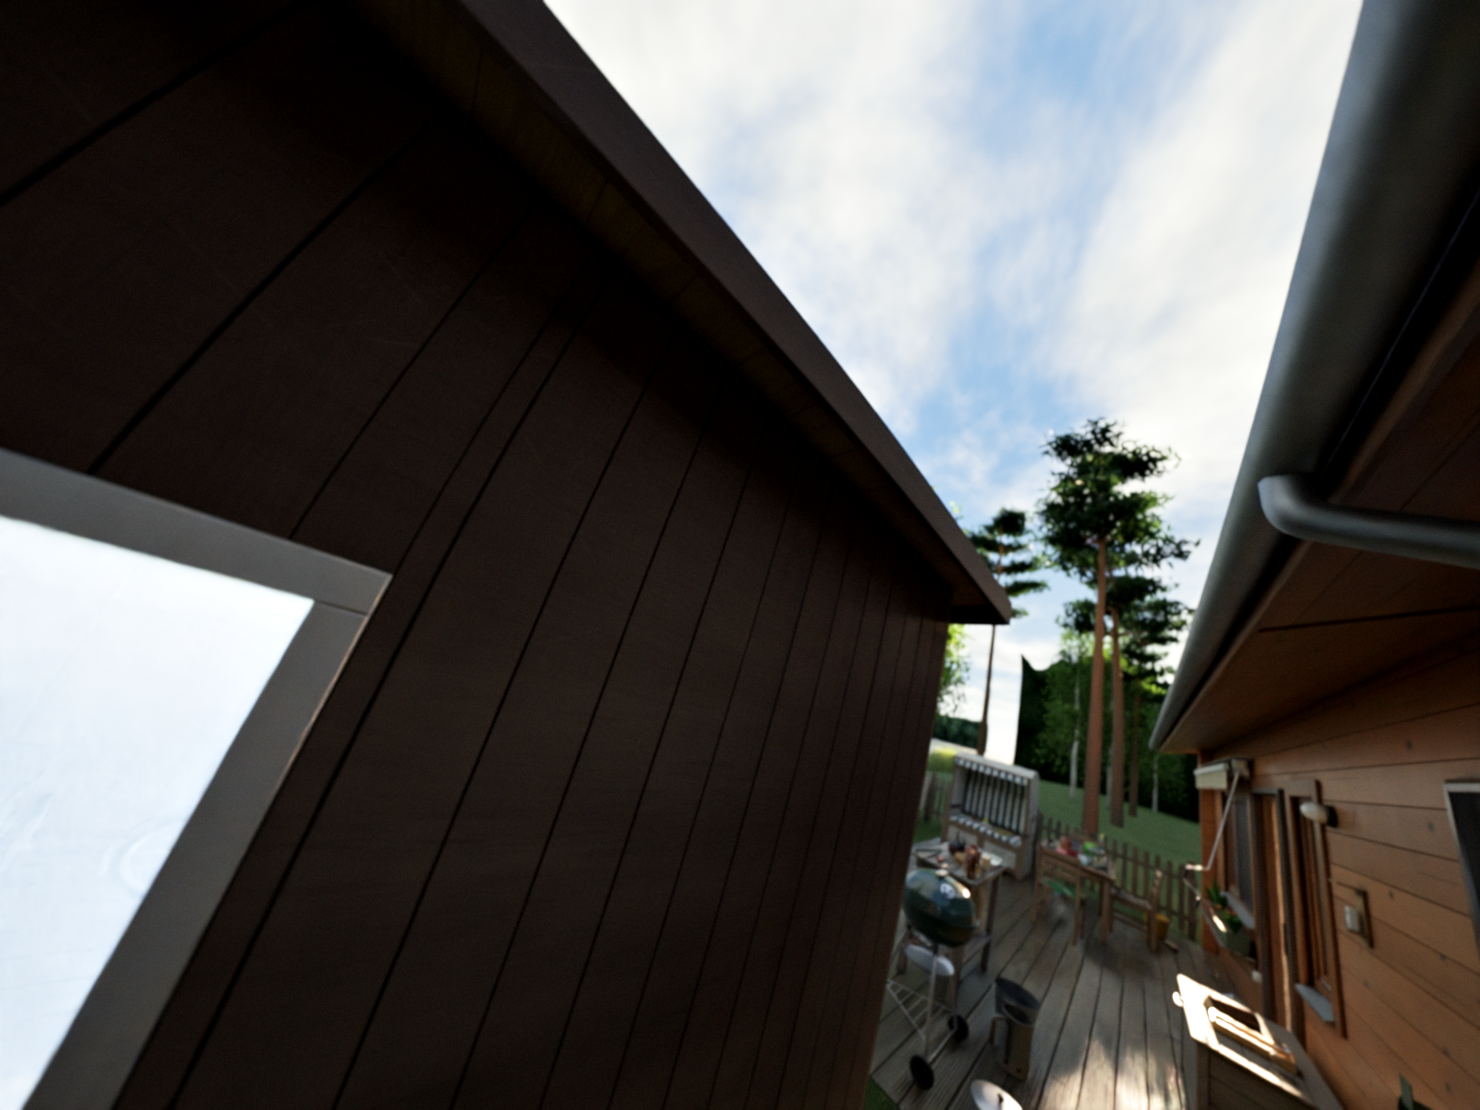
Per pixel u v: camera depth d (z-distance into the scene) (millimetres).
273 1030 288
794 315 554
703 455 630
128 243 250
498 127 405
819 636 829
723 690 647
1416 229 351
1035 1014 2171
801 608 792
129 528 251
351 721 335
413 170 369
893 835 1056
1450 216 341
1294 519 647
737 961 651
